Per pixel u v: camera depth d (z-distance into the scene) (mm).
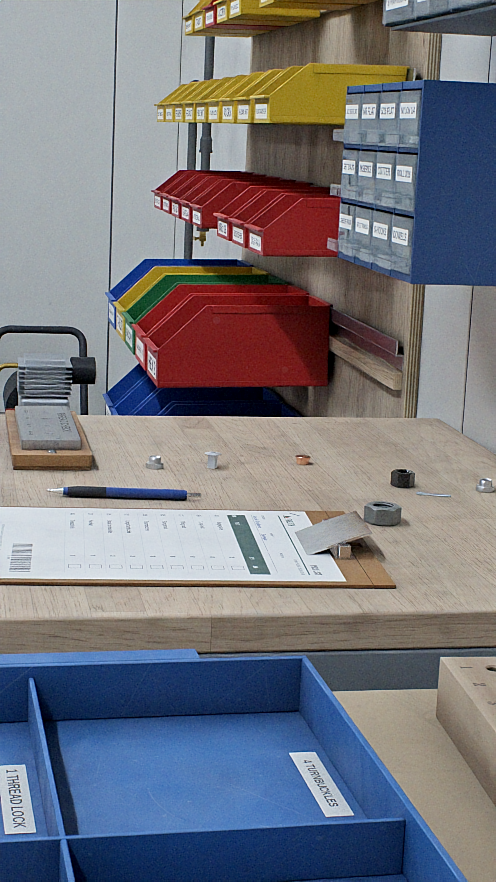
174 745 790
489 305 1730
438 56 1909
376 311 2127
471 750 784
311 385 2357
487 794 756
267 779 753
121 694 820
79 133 4166
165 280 2757
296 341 2338
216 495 1437
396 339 2029
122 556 1205
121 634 1074
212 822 704
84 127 4166
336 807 725
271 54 2859
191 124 3543
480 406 1758
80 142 4172
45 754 709
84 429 1721
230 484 1485
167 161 4224
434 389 1929
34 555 1197
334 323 2317
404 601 1134
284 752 787
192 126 3544
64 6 4091
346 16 2304
